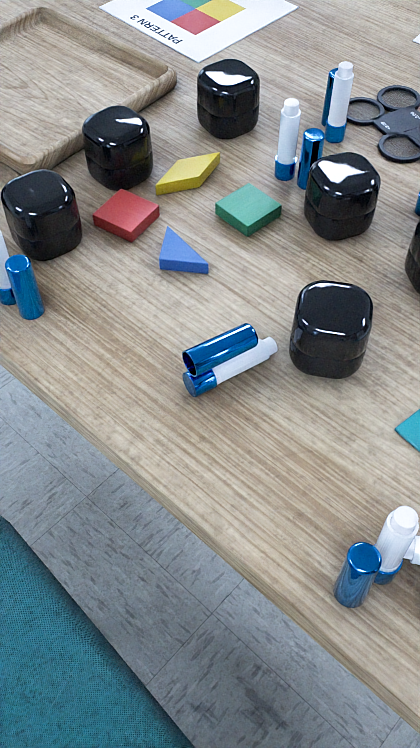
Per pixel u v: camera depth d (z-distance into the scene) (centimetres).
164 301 54.4
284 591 40.9
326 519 43.6
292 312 53.8
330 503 44.3
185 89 71.5
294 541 42.7
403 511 36.1
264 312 53.8
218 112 64.1
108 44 73.9
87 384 49.7
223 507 44.1
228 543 42.7
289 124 58.6
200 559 119.5
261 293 54.9
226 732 104.0
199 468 45.7
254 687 107.6
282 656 110.3
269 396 49.1
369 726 104.5
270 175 63.5
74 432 134.5
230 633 112.3
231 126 65.1
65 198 53.9
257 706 106.0
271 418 48.0
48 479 128.5
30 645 66.5
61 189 54.2
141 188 62.4
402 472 45.6
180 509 44.3
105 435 47.2
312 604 40.5
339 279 55.8
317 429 47.5
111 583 117.1
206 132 67.3
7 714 63.0
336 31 78.1
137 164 60.6
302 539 42.8
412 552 41.0
